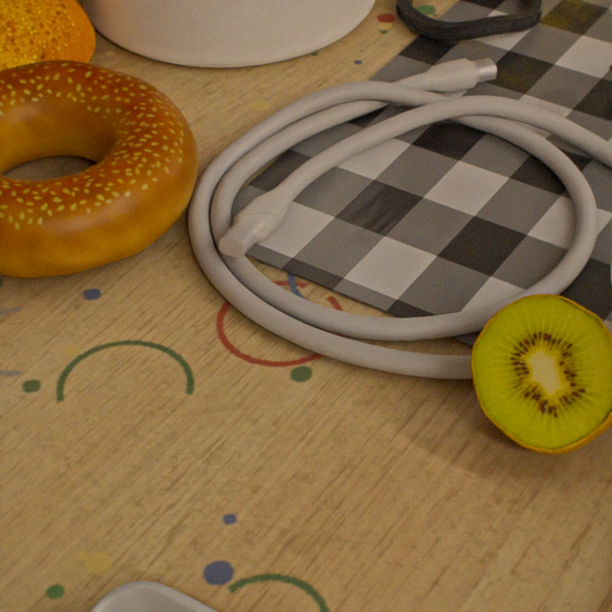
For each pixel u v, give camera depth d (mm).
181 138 491
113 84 507
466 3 615
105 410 432
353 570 384
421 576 382
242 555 388
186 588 380
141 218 469
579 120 544
